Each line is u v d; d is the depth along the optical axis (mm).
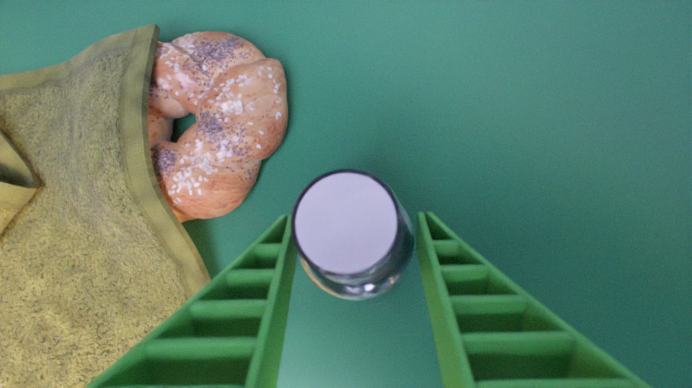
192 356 95
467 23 236
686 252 205
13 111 243
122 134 199
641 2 231
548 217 213
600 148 217
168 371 97
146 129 198
